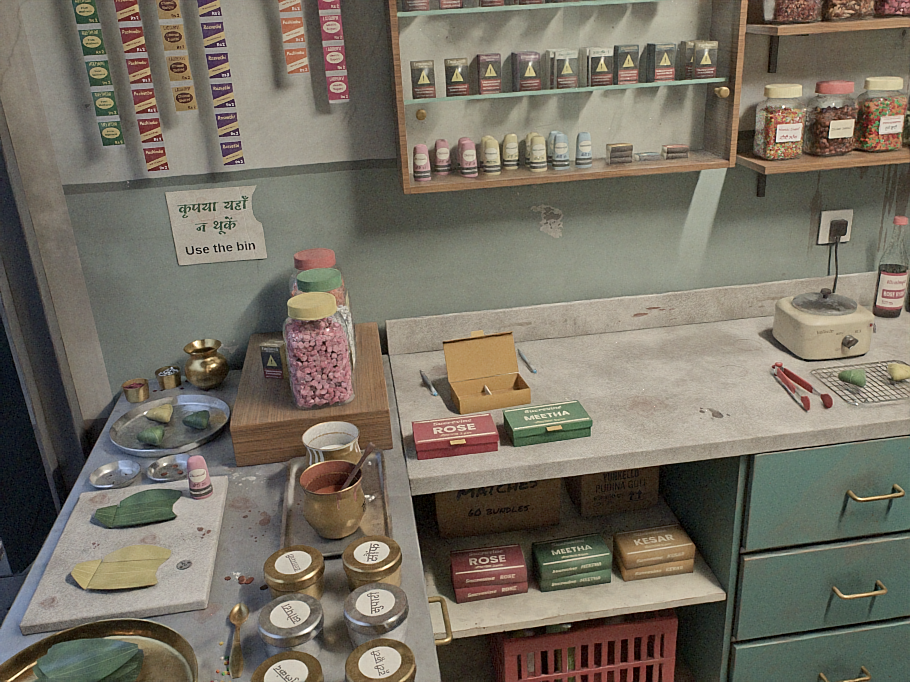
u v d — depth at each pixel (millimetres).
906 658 1905
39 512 2740
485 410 1764
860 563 1776
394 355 2057
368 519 1424
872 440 1658
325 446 1553
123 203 1865
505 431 1681
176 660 1143
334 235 1959
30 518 2700
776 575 1755
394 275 2017
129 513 1442
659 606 1774
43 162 1809
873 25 1772
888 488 1709
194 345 1940
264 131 1849
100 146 1813
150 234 1899
